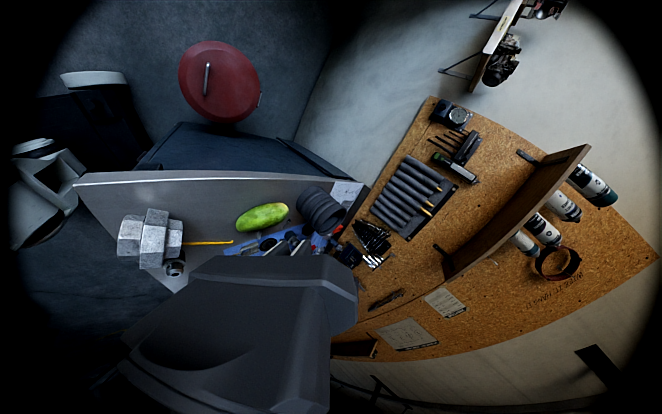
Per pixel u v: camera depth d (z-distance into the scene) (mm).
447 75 336
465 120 321
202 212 188
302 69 648
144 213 105
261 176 256
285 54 514
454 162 383
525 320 242
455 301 454
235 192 223
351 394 1526
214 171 188
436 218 488
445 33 264
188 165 187
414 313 598
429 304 539
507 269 311
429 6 236
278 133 910
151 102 255
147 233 86
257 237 350
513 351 264
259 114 705
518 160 252
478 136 307
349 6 417
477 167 352
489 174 329
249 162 333
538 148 199
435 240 502
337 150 790
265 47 425
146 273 580
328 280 51
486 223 360
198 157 226
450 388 459
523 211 215
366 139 656
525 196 227
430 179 463
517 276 283
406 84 453
